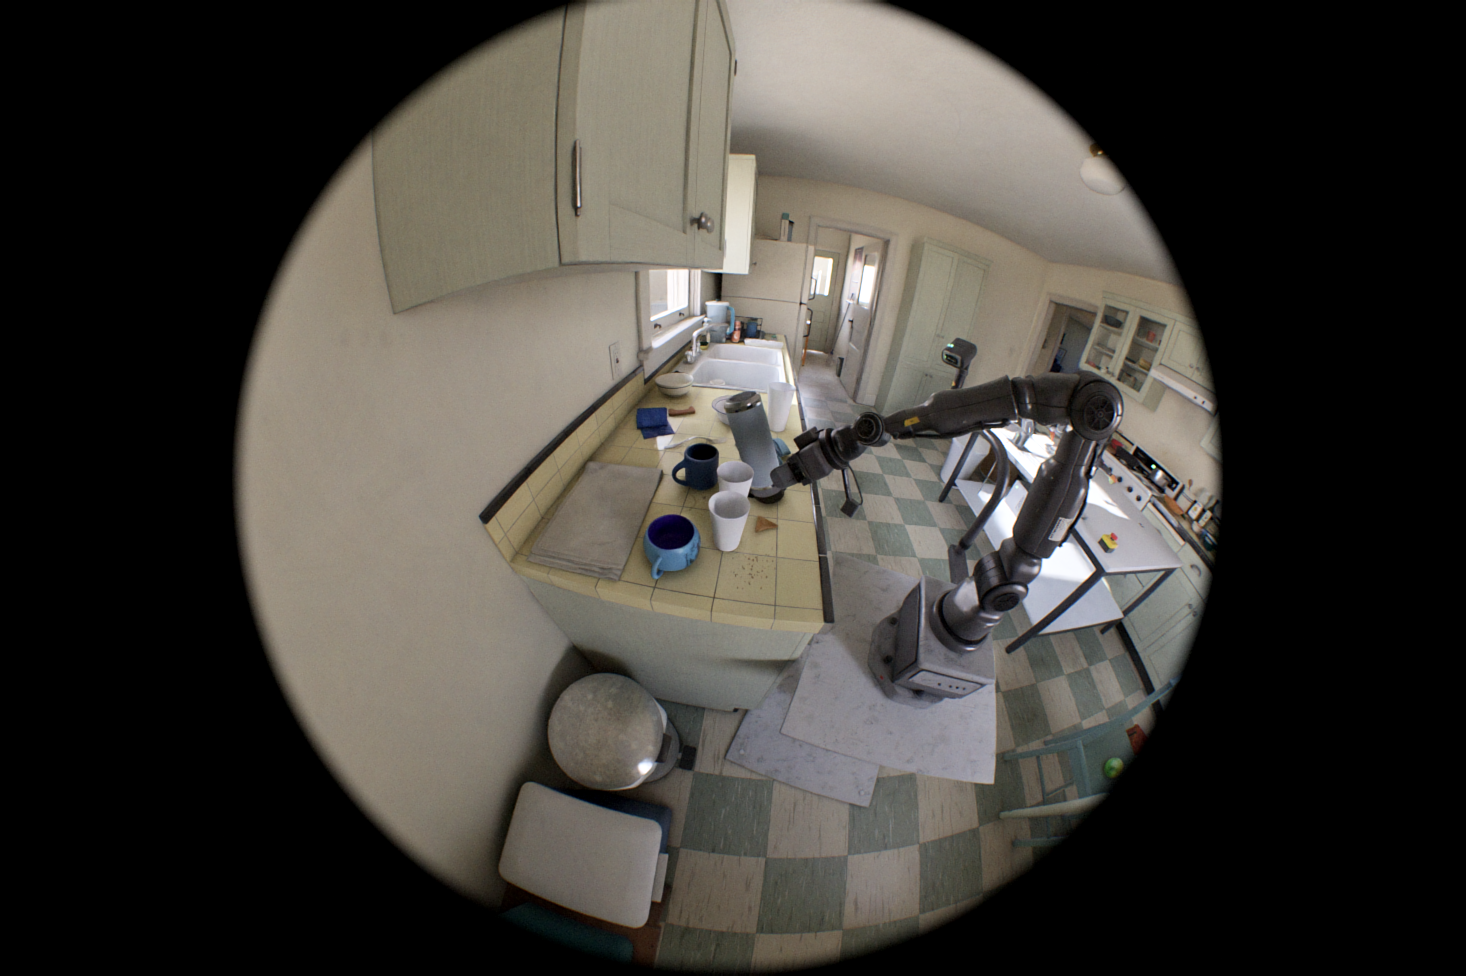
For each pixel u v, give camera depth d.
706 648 0.588
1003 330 2.677
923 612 0.469
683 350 1.642
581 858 0.295
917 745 0.393
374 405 0.223
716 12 0.204
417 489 0.307
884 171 1.617
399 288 0.198
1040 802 0.454
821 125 1.143
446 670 0.331
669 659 0.674
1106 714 0.611
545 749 0.575
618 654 0.726
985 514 0.502
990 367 2.998
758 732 0.947
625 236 0.251
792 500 0.715
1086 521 0.850
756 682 0.711
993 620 0.352
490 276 0.198
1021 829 0.398
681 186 0.374
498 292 0.391
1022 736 0.737
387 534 0.255
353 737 0.129
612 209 0.213
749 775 0.817
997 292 2.436
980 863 0.357
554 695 0.661
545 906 0.207
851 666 0.547
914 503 2.127
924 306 2.536
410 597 0.286
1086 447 0.203
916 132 0.928
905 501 2.142
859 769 0.799
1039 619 1.021
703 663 0.656
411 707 0.241
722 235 0.741
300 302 0.093
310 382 0.131
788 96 0.884
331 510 0.173
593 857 0.303
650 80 0.176
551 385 0.611
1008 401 0.253
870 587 0.711
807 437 0.474
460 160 0.124
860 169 1.706
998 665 1.064
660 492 0.714
